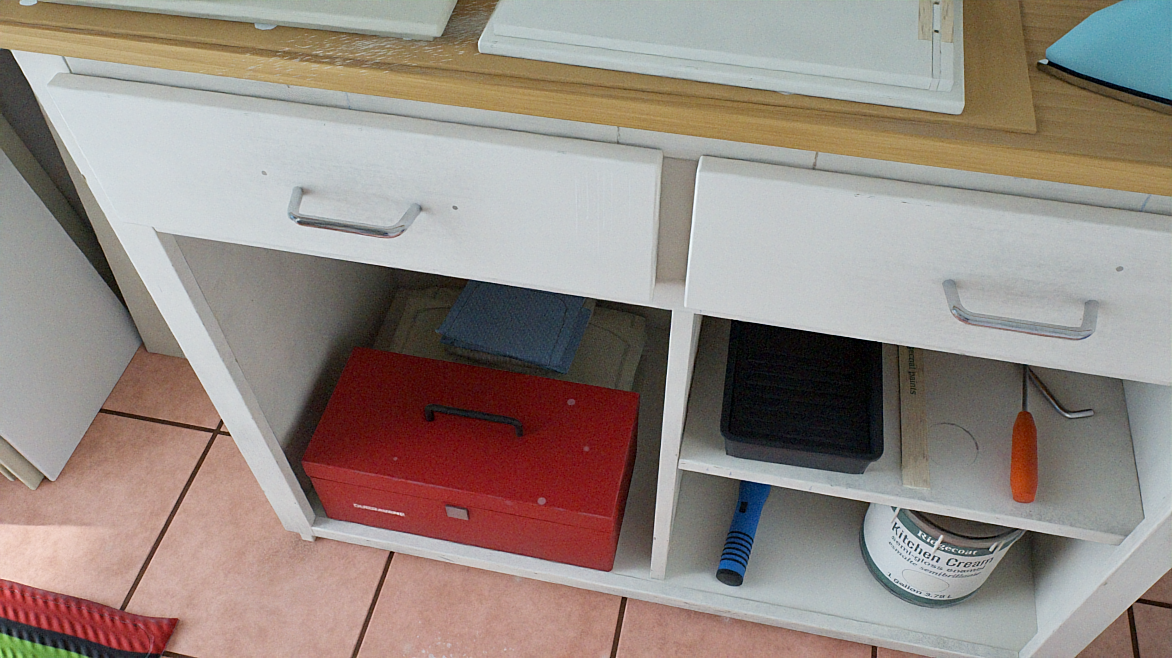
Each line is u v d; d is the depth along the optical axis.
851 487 0.998
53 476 1.465
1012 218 0.620
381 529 1.311
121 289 1.522
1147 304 0.653
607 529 1.176
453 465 1.203
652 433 1.405
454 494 1.190
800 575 1.265
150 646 1.300
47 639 1.307
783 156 0.647
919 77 0.586
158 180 0.771
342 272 1.351
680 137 0.652
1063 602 1.147
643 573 1.270
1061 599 1.154
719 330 1.129
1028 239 0.630
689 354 0.876
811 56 0.600
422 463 1.205
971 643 1.202
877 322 0.723
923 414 1.048
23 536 1.415
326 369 1.348
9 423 1.380
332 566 1.379
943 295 0.687
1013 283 0.663
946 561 1.133
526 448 1.218
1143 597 1.333
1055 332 0.644
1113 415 1.048
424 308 1.460
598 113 0.623
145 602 1.349
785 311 0.735
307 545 1.400
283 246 0.804
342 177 0.723
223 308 1.049
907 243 0.655
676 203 0.701
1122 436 1.031
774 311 0.738
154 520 1.428
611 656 1.294
